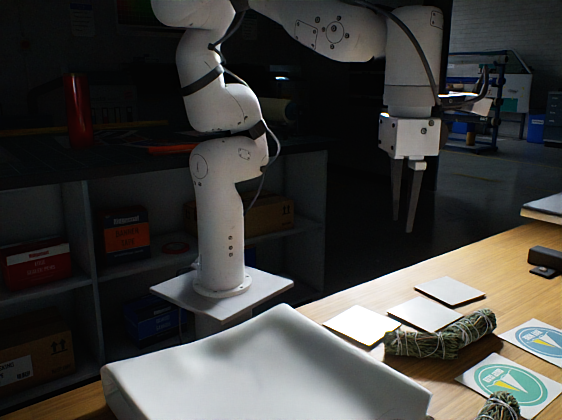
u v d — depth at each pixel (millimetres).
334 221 4023
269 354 698
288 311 760
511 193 4971
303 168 2436
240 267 1008
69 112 1924
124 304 2004
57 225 1924
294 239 2591
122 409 591
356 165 5630
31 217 1860
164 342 2015
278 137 2344
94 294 1752
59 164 1659
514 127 9091
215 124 937
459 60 7500
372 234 3708
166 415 561
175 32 5080
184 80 926
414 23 635
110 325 2146
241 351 707
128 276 2154
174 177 2189
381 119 727
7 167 1605
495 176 5767
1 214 1795
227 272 988
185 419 567
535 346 755
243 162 960
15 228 1834
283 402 614
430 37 640
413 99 659
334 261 3182
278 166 2537
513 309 875
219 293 980
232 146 950
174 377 639
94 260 1726
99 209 2013
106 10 4627
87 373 1808
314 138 2315
